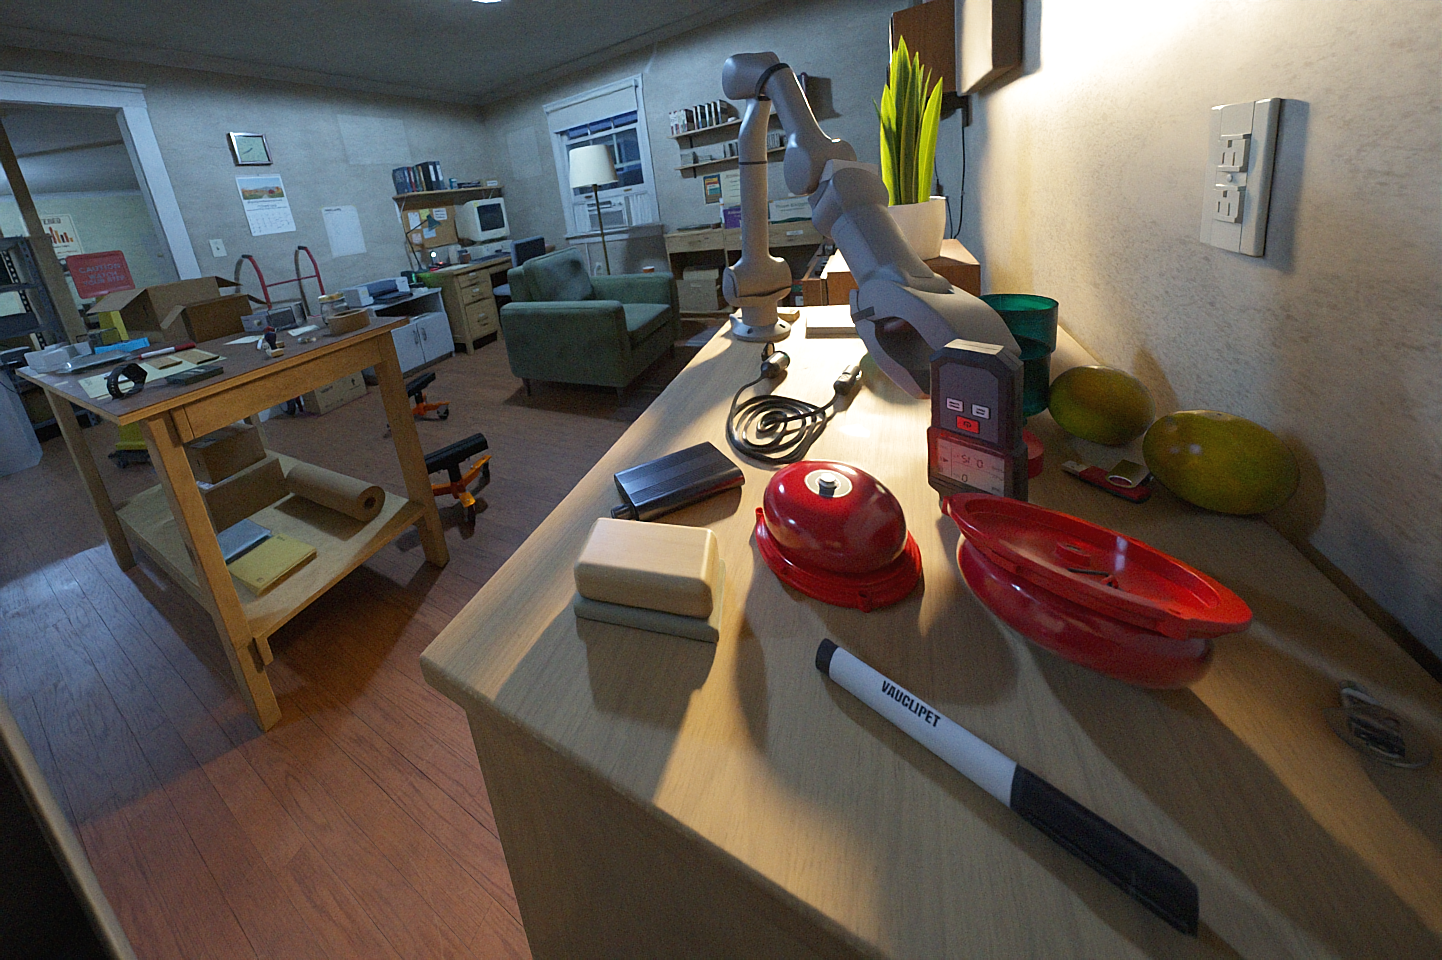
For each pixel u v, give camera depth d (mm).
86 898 123
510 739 272
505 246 4530
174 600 1553
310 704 1121
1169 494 346
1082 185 626
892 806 205
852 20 3088
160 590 1613
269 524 1492
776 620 299
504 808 335
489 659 304
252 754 1030
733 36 3492
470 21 3016
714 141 3758
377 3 2590
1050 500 359
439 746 985
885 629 282
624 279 3004
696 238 3606
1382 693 216
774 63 639
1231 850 178
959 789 207
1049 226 756
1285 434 321
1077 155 637
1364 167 261
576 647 303
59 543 2019
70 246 6328
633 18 3417
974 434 343
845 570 302
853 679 245
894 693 233
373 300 3538
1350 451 276
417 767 953
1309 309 298
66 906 143
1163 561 252
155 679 1261
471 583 1416
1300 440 309
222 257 2965
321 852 843
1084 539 283
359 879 799
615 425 2259
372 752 994
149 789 993
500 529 1640
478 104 4910
